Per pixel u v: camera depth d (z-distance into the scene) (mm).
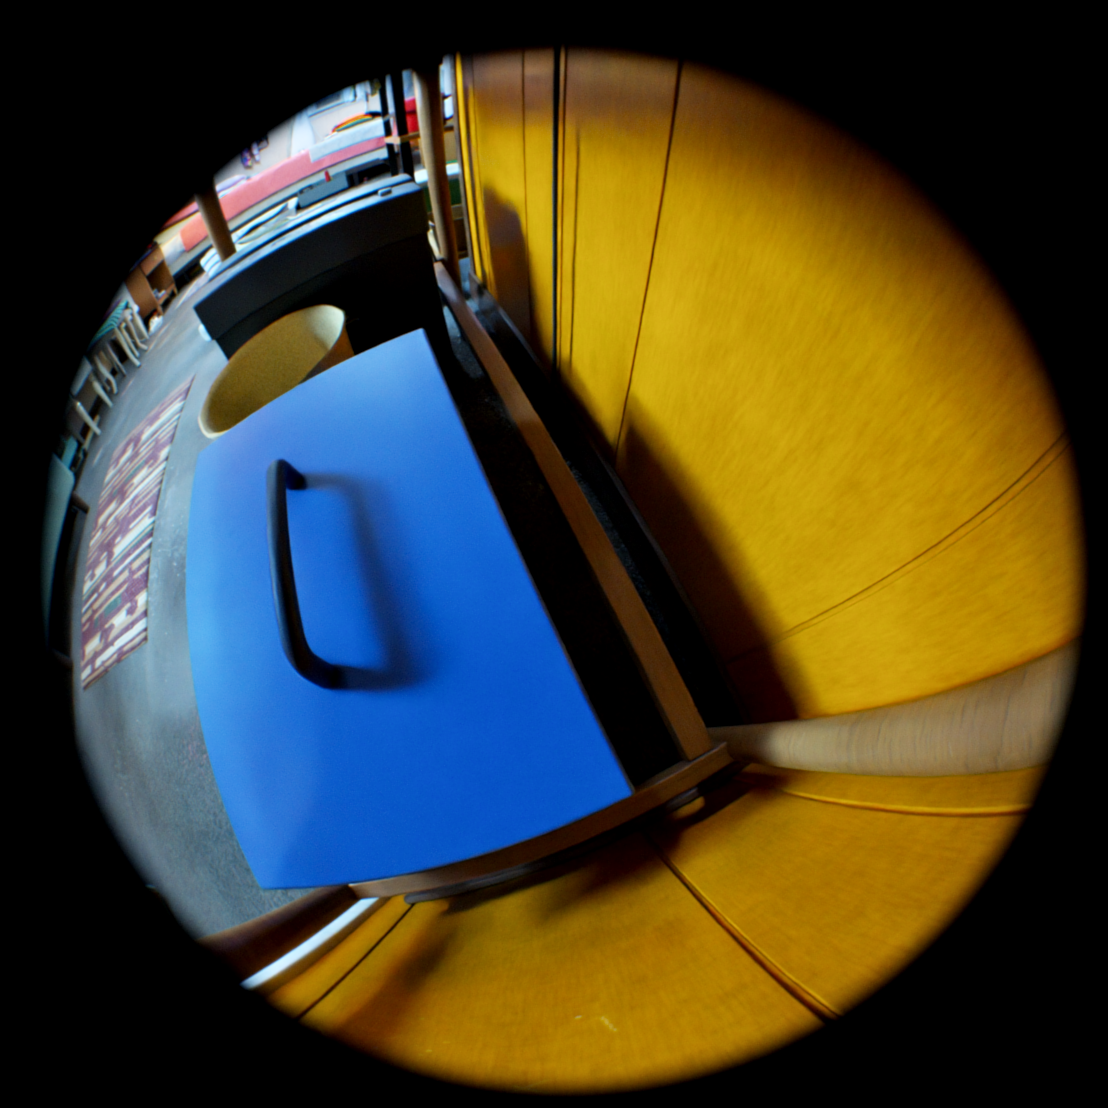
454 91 225
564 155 210
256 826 139
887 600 163
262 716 164
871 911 68
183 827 314
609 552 339
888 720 115
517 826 154
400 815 153
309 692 172
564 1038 67
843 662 212
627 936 146
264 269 262
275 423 237
